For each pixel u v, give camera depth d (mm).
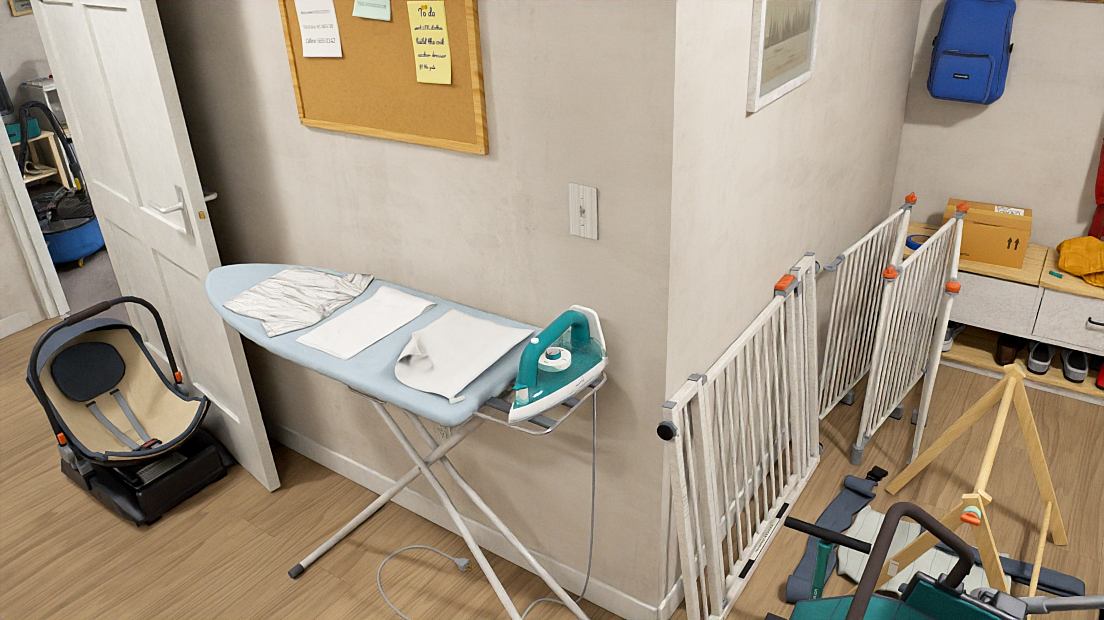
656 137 1451
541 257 1744
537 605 2160
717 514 1962
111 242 2891
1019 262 2814
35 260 3724
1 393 3251
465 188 1790
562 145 1582
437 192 1849
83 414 2633
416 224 1939
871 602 1342
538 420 1490
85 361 2703
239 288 2031
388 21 1698
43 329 3755
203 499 2607
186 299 2524
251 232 2400
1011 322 2865
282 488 2643
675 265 1577
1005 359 2953
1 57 5485
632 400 1765
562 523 2103
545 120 1581
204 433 2768
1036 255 2919
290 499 2592
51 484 2703
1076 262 2742
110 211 2745
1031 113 2853
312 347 1741
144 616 2170
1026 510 2372
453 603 2179
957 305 2959
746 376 2045
